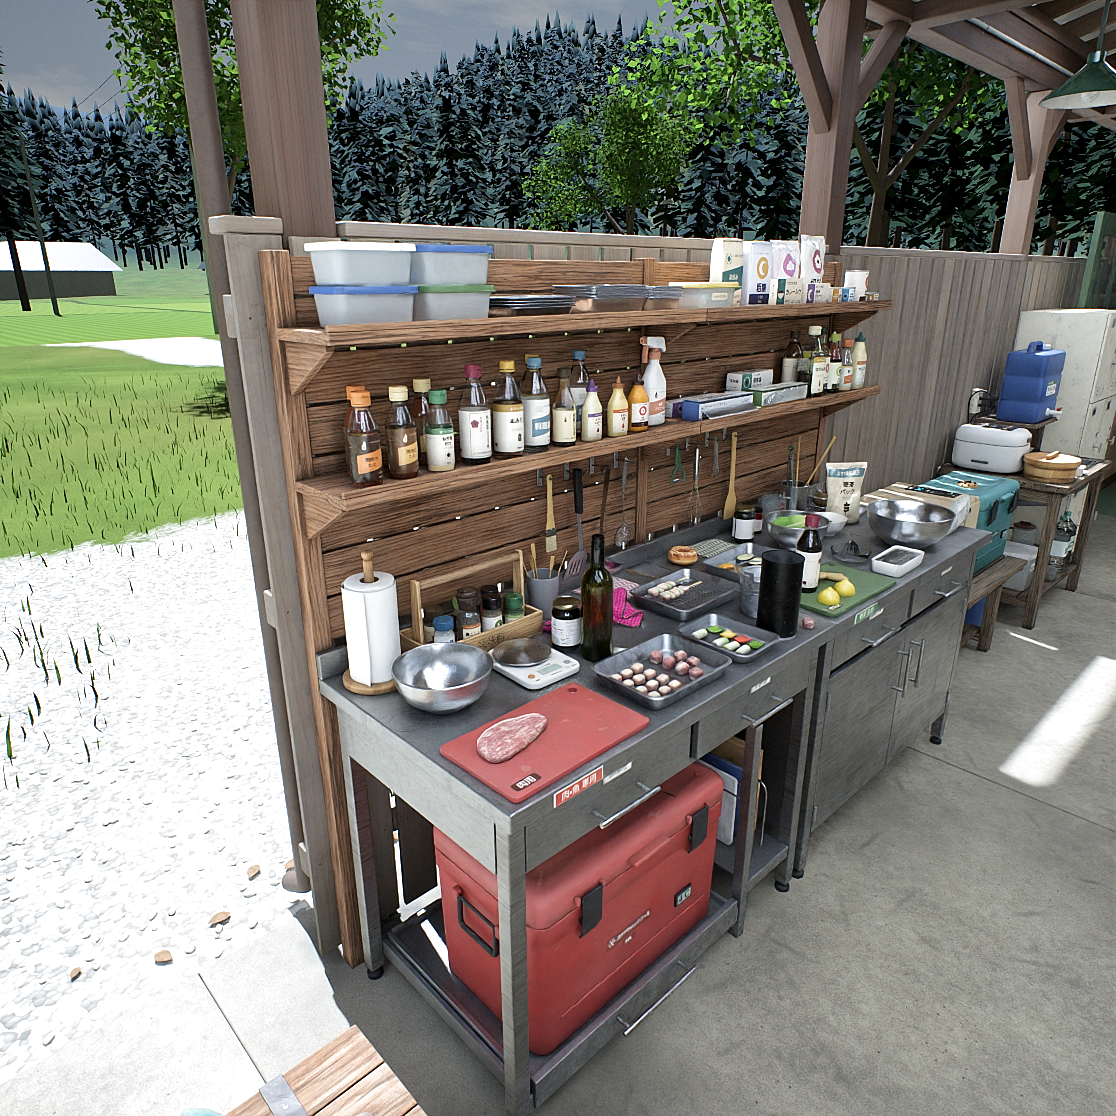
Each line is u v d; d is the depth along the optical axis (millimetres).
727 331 2495
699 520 2525
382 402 1696
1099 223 4585
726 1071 1759
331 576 1711
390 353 1681
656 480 2424
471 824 1424
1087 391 4288
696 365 2426
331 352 1412
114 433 8536
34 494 6430
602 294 1836
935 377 3833
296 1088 1296
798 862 2300
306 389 1570
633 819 1762
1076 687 3395
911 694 2622
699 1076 1748
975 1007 1910
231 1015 1897
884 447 3620
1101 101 2769
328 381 1598
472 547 1971
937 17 2910
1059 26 3912
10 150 49919
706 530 2635
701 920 2031
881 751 2551
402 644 1814
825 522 2557
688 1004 1921
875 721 2446
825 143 2814
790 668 1943
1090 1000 1927
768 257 2403
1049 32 3845
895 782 2762
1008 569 3636
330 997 1944
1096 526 5576
